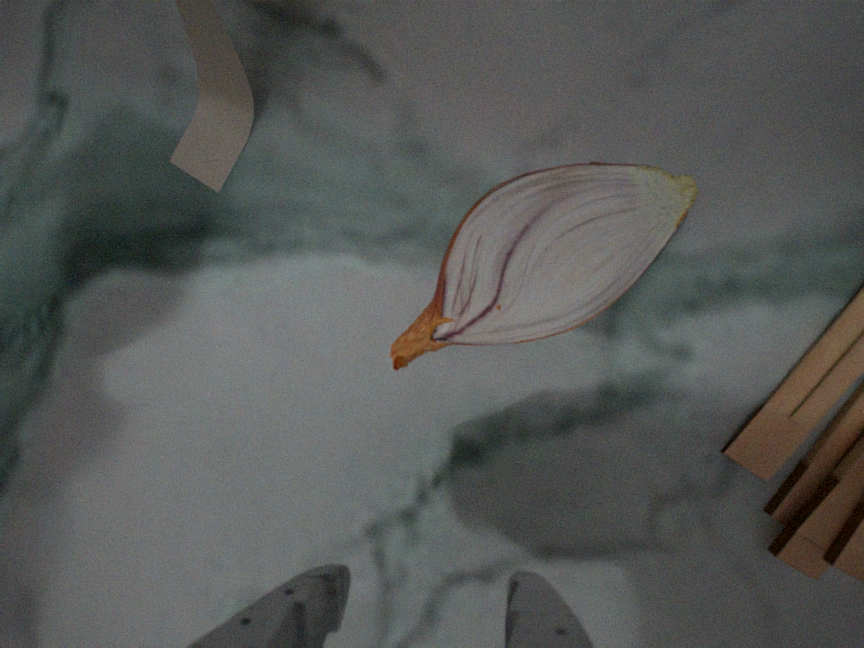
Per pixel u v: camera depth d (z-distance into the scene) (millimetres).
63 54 179
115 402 183
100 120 178
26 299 186
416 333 147
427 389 167
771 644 156
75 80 179
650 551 160
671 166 153
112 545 187
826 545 138
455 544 169
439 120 162
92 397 185
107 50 176
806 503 142
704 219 152
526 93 157
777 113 148
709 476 156
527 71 157
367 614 174
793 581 154
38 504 191
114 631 189
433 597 171
